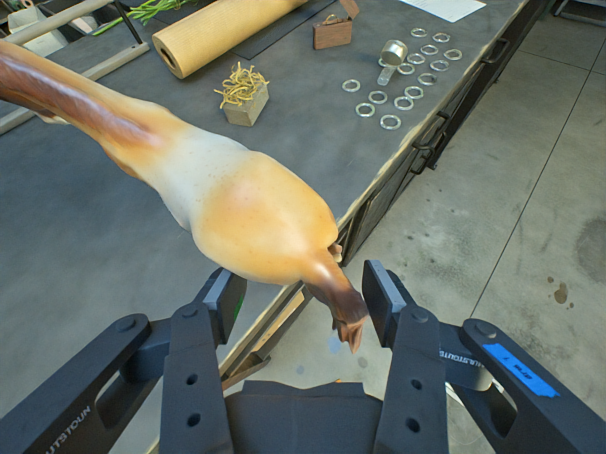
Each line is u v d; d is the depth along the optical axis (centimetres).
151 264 26.8
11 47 8.4
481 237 114.9
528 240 112.5
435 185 130.6
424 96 36.4
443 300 103.1
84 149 36.7
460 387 7.4
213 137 10.3
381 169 30.6
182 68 39.7
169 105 40.2
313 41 44.5
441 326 8.0
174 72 42.6
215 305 8.7
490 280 105.5
